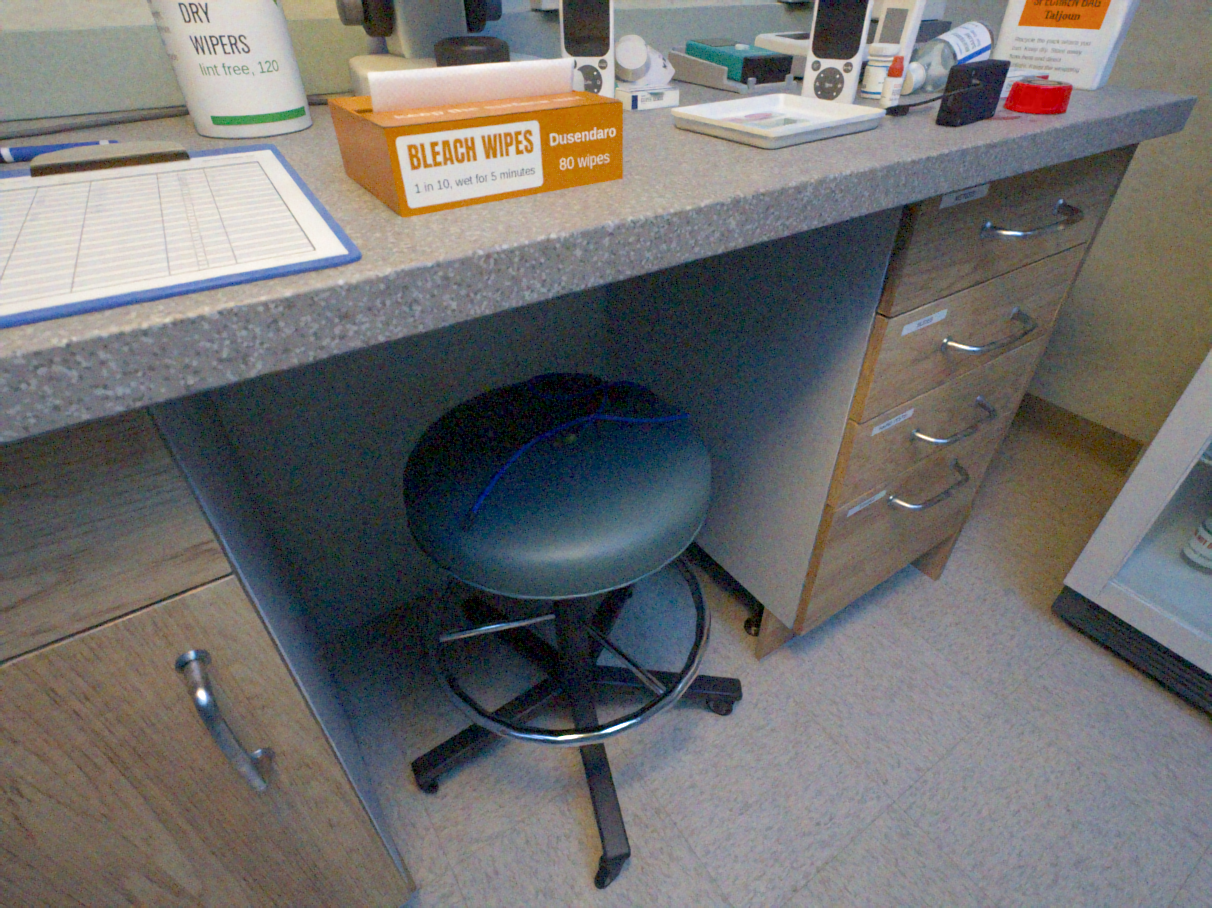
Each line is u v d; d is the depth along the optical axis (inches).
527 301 15.09
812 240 29.68
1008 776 40.38
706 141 22.37
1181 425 37.32
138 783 17.70
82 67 25.41
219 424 32.67
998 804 39.03
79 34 24.91
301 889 24.55
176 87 27.30
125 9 25.76
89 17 25.31
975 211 27.30
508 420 31.54
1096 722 43.28
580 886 35.53
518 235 14.52
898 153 20.96
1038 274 34.11
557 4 33.55
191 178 17.83
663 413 32.14
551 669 41.66
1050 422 68.37
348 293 12.65
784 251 31.31
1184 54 50.16
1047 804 39.04
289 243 13.65
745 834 37.67
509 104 16.72
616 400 33.04
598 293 46.53
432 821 38.22
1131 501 40.97
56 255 13.07
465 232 14.68
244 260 12.86
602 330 48.53
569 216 15.63
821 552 36.93
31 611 13.80
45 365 10.48
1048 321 38.27
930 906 34.79
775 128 23.76
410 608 50.90
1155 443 38.74
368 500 44.34
